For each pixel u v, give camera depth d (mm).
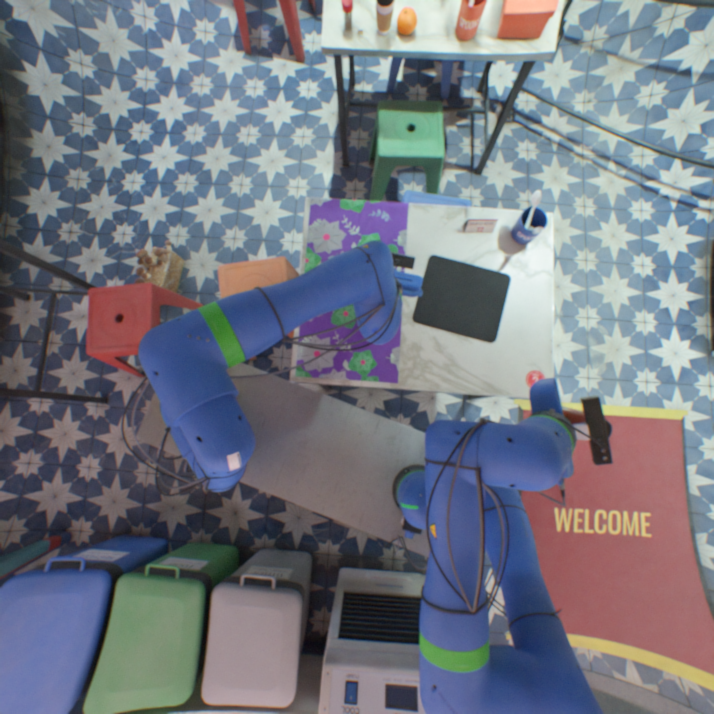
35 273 2074
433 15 1394
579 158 2113
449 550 662
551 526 1871
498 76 2183
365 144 2139
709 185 2079
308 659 1688
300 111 2171
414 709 1015
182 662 1325
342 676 1049
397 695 1029
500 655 713
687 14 2184
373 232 1293
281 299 765
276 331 768
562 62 2185
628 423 1926
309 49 2222
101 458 1946
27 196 2129
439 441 697
